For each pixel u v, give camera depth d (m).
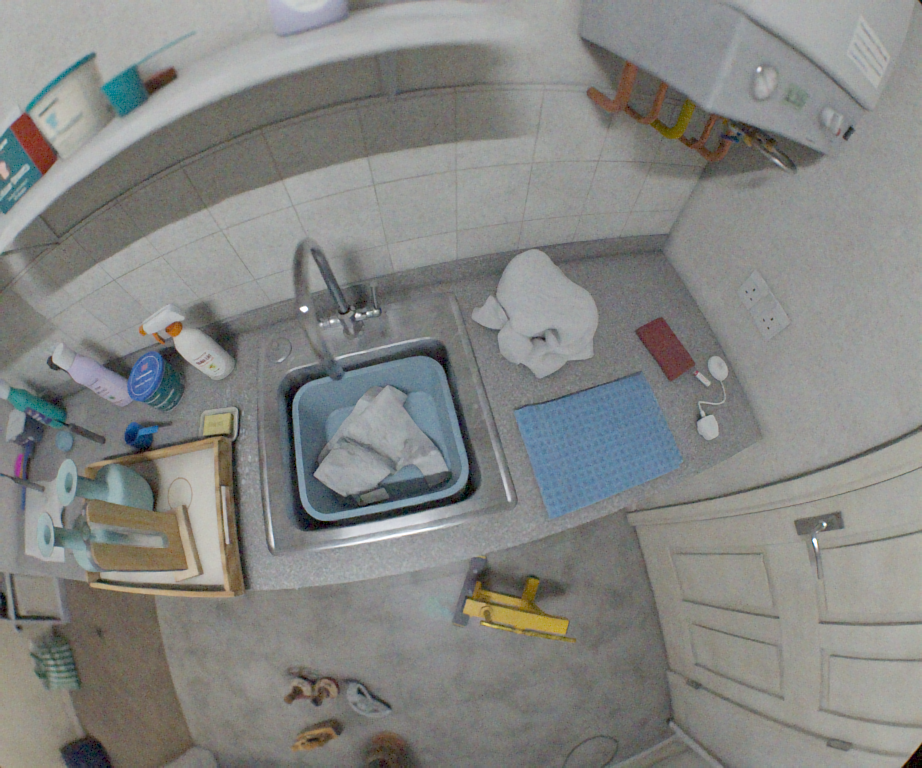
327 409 0.846
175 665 1.019
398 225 0.640
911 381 0.227
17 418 0.558
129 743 0.645
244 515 0.590
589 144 0.540
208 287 0.623
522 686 1.078
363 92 0.391
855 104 0.151
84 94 0.141
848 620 0.291
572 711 1.001
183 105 0.171
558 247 0.789
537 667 1.115
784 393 0.553
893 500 0.251
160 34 0.193
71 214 0.331
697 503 0.892
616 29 0.271
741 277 0.620
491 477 0.621
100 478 0.458
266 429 0.666
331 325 0.706
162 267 0.528
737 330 0.673
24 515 0.515
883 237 0.237
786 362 0.537
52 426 0.627
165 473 0.592
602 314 0.774
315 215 0.563
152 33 0.185
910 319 0.217
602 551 1.324
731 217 0.593
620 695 1.011
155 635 1.078
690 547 0.971
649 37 0.235
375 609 1.245
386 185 0.549
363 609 1.244
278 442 0.654
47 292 0.412
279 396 0.707
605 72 0.406
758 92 0.189
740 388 0.682
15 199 0.175
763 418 0.626
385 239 0.664
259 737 0.900
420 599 1.266
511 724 0.993
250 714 0.959
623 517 1.382
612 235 0.798
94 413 0.683
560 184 0.624
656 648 1.096
